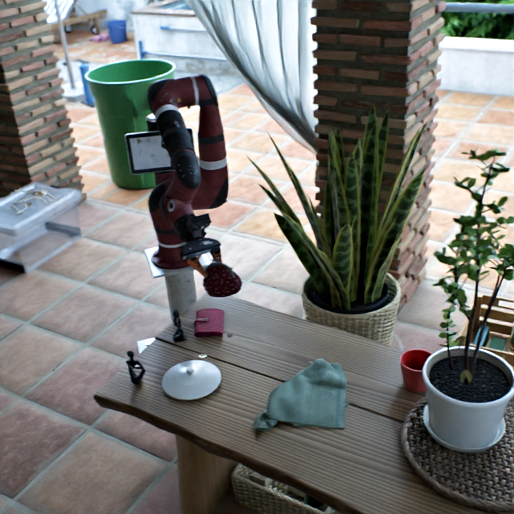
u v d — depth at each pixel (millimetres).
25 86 4129
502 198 1458
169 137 2201
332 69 2867
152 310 3492
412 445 1841
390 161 2946
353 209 2640
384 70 2768
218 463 2329
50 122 4359
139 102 4497
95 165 5307
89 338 3314
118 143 4677
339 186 2577
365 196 2787
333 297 2840
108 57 8470
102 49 8888
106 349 3228
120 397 2108
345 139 3010
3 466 2620
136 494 2461
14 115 4113
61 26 6737
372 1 2662
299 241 2895
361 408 2004
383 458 1827
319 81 2931
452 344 1806
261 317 2433
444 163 4905
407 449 1807
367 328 2902
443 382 1786
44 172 4404
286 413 1975
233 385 2124
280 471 1814
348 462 1822
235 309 2487
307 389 2063
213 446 1916
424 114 3043
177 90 2337
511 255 1744
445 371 1828
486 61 6135
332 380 2084
